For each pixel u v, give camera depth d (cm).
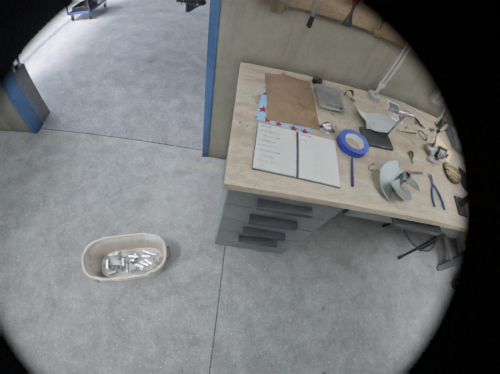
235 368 106.0
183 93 194.8
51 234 127.1
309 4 71.1
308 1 70.2
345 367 109.1
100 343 104.7
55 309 109.0
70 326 106.4
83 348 102.5
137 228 134.6
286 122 81.7
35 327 103.2
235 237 114.6
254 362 108.0
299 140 77.4
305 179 70.2
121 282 119.7
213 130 140.5
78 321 108.0
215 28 86.4
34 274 115.5
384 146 80.7
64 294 113.1
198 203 146.2
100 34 237.6
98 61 209.9
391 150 81.6
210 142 150.6
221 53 96.6
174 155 162.2
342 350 113.2
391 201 70.5
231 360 107.6
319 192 69.0
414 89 92.5
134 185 147.8
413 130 91.0
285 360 109.4
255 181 68.5
